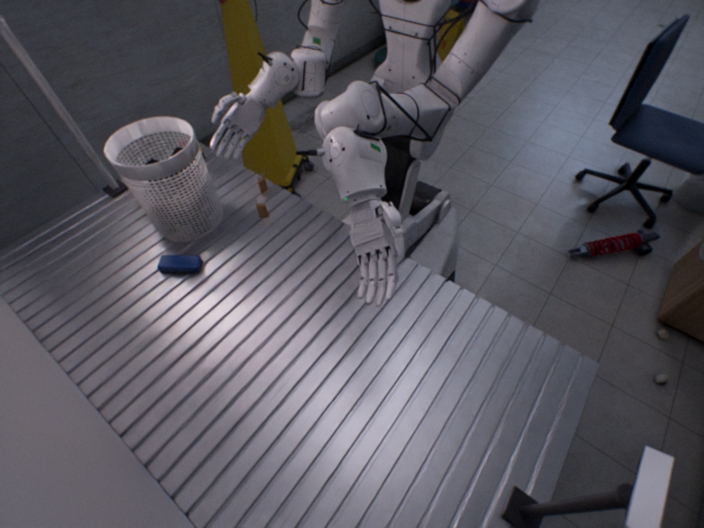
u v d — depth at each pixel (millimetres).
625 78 3182
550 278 1904
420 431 745
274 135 1983
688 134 1884
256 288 975
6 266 1020
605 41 3642
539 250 2019
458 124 2781
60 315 921
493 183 2364
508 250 2022
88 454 546
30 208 1916
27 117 1724
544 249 2023
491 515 658
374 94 608
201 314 918
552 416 760
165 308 930
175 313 921
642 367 1608
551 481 689
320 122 619
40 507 350
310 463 712
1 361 581
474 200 2269
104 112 1972
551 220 2157
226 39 1664
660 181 2356
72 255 1041
